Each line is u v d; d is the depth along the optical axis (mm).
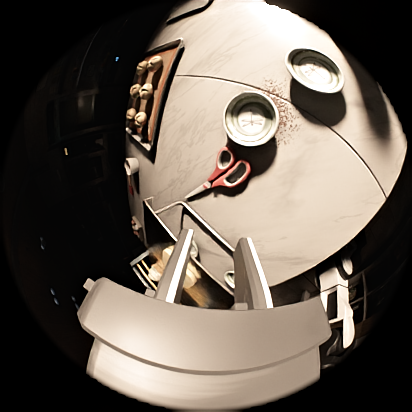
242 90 163
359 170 91
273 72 114
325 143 121
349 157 99
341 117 82
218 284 213
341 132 94
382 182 57
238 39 95
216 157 258
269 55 95
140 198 646
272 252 251
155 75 252
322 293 297
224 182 256
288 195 192
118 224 2721
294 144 155
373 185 75
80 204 2043
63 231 1810
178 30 118
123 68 708
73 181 1192
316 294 885
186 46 154
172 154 344
